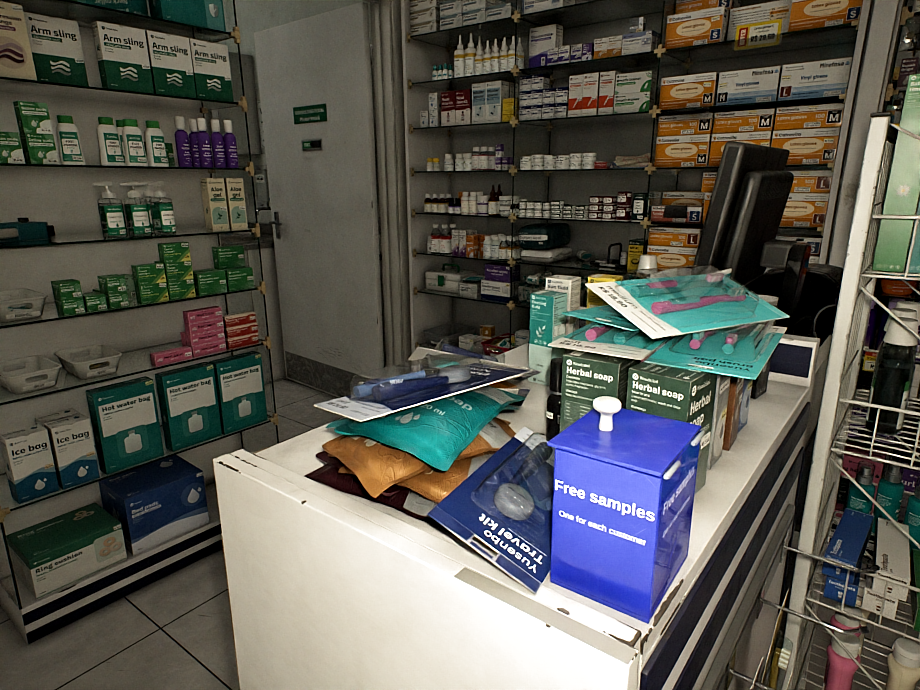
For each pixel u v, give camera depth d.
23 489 1.678
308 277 3.586
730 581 0.589
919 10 1.739
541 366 0.865
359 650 0.532
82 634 1.785
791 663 1.007
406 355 3.259
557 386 0.652
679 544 0.446
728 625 0.635
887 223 0.826
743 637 0.670
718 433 0.621
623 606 0.414
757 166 0.919
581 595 0.433
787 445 0.743
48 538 1.819
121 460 1.859
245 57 4.003
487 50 2.618
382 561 0.484
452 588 0.439
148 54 1.734
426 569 0.453
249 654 0.668
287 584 0.585
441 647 0.462
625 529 0.399
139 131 1.747
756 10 2.022
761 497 0.649
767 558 0.754
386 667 0.512
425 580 0.456
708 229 0.876
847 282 0.840
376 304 3.215
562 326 0.857
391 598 0.487
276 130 3.492
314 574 0.551
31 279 1.823
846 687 1.003
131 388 1.845
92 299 1.724
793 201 2.029
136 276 1.807
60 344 1.909
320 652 0.574
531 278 2.737
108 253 1.968
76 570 1.819
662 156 2.249
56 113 1.802
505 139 2.975
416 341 3.225
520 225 3.029
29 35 1.557
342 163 3.161
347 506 0.533
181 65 1.796
